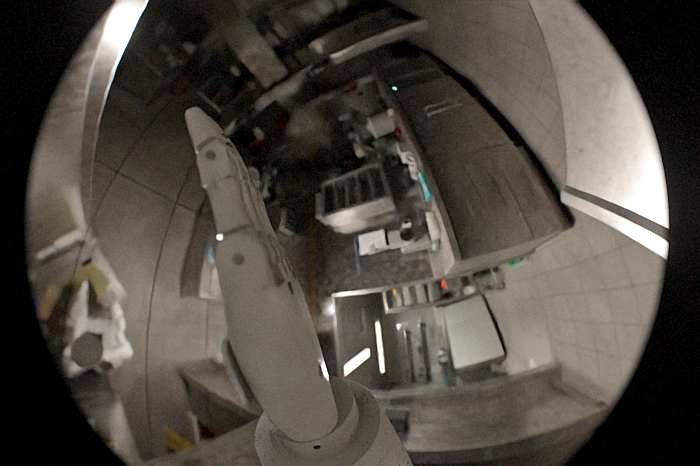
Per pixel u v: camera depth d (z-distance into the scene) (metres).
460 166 1.119
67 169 0.260
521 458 0.397
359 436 0.064
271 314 0.051
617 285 0.377
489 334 2.135
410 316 4.082
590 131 0.077
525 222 0.817
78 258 0.352
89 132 0.254
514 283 1.617
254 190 0.097
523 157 0.985
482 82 1.178
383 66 1.966
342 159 2.549
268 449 0.057
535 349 1.146
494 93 1.094
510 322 1.750
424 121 1.385
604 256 0.469
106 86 0.197
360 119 2.749
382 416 0.078
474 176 1.052
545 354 0.974
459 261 0.937
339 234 2.106
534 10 0.064
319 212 2.022
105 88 0.199
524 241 0.790
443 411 0.996
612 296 0.402
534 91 0.681
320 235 2.216
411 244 1.438
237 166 0.067
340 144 2.699
